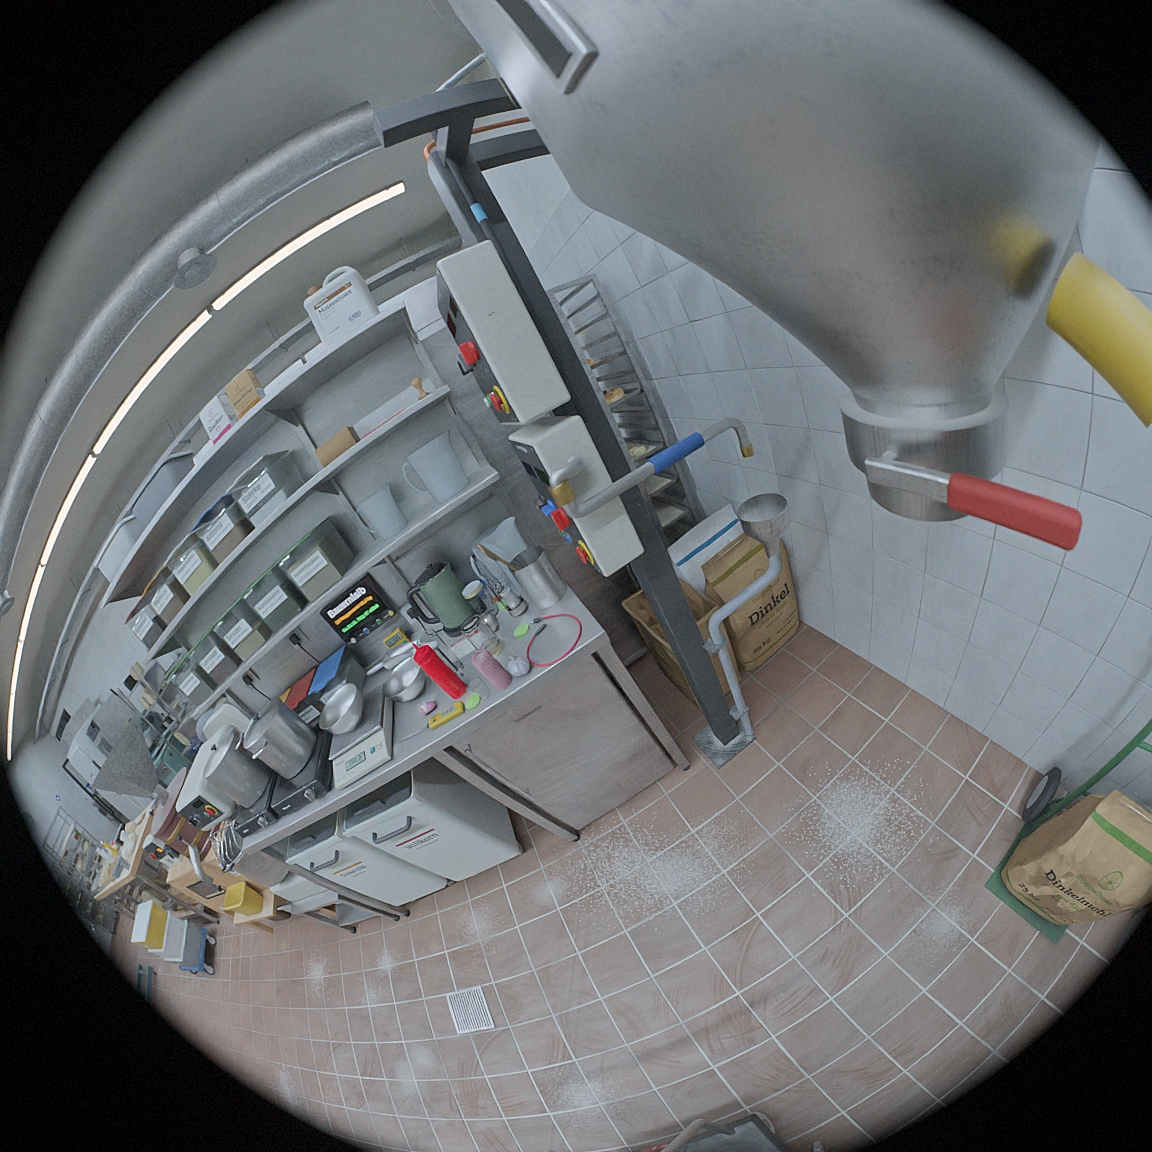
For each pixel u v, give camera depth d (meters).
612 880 1.081
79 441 0.698
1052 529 0.144
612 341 1.731
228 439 0.681
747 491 1.552
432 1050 0.470
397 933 1.000
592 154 0.164
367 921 1.058
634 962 0.777
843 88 0.058
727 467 1.580
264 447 0.915
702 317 1.125
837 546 1.221
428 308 1.062
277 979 0.619
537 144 0.482
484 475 1.132
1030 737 0.618
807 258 0.183
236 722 1.218
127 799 1.496
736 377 1.188
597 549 0.740
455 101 0.265
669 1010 0.589
